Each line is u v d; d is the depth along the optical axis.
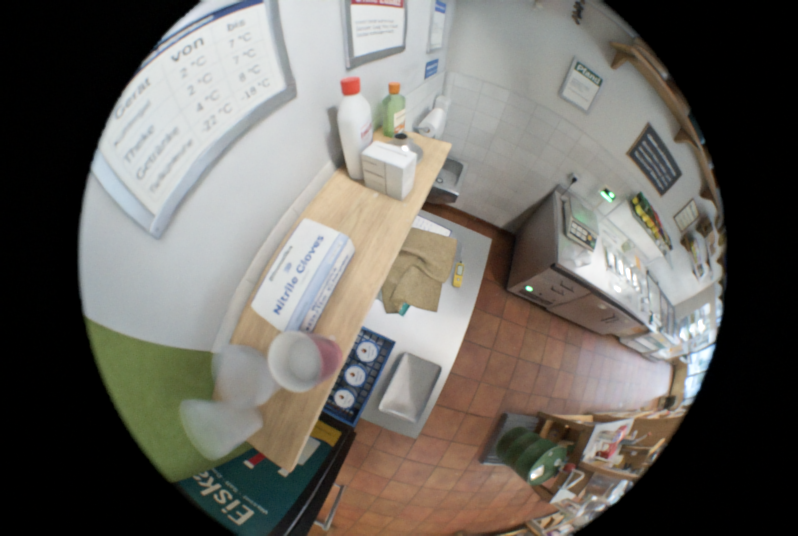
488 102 1.035
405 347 0.852
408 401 0.747
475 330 1.734
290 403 0.285
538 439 0.869
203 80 0.085
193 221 0.187
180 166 0.128
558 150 1.046
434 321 0.904
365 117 0.360
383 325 0.890
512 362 1.597
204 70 0.074
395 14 0.280
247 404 0.265
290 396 0.291
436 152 0.568
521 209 1.746
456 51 0.781
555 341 1.661
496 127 1.181
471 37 0.646
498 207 1.885
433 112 0.944
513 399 1.435
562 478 0.442
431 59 0.676
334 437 0.935
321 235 0.362
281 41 0.141
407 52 0.481
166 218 0.130
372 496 0.946
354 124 0.349
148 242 0.109
